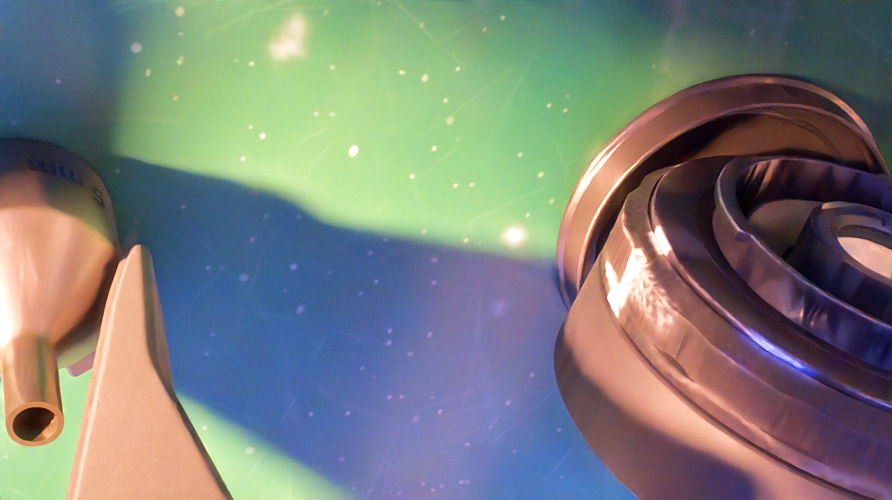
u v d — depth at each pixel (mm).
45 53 215
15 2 210
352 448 263
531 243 251
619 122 243
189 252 236
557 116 240
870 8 244
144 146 226
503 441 270
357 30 225
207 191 232
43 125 220
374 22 225
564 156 244
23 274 203
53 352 201
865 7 243
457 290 252
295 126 230
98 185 223
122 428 179
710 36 239
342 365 254
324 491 266
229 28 220
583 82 238
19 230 205
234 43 221
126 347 193
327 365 253
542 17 231
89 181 220
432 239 246
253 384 252
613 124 243
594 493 282
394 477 269
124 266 211
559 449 274
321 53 225
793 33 242
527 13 230
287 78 226
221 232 236
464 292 252
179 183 230
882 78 251
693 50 240
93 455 175
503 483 275
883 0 243
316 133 231
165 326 242
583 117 241
